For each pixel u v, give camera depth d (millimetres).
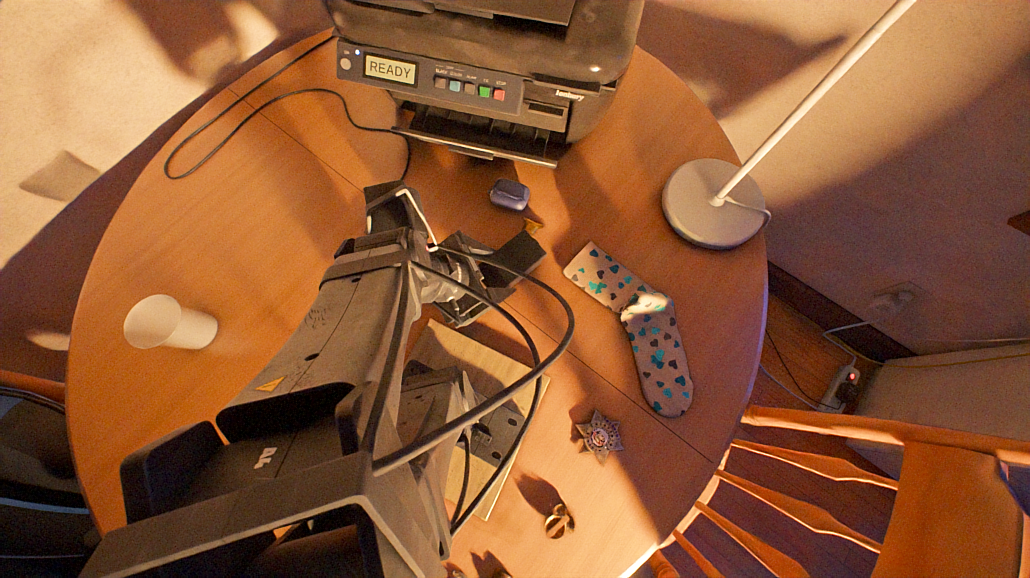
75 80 567
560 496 492
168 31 617
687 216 592
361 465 112
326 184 640
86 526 543
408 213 392
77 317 570
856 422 558
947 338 1039
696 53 878
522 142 631
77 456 510
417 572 144
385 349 195
